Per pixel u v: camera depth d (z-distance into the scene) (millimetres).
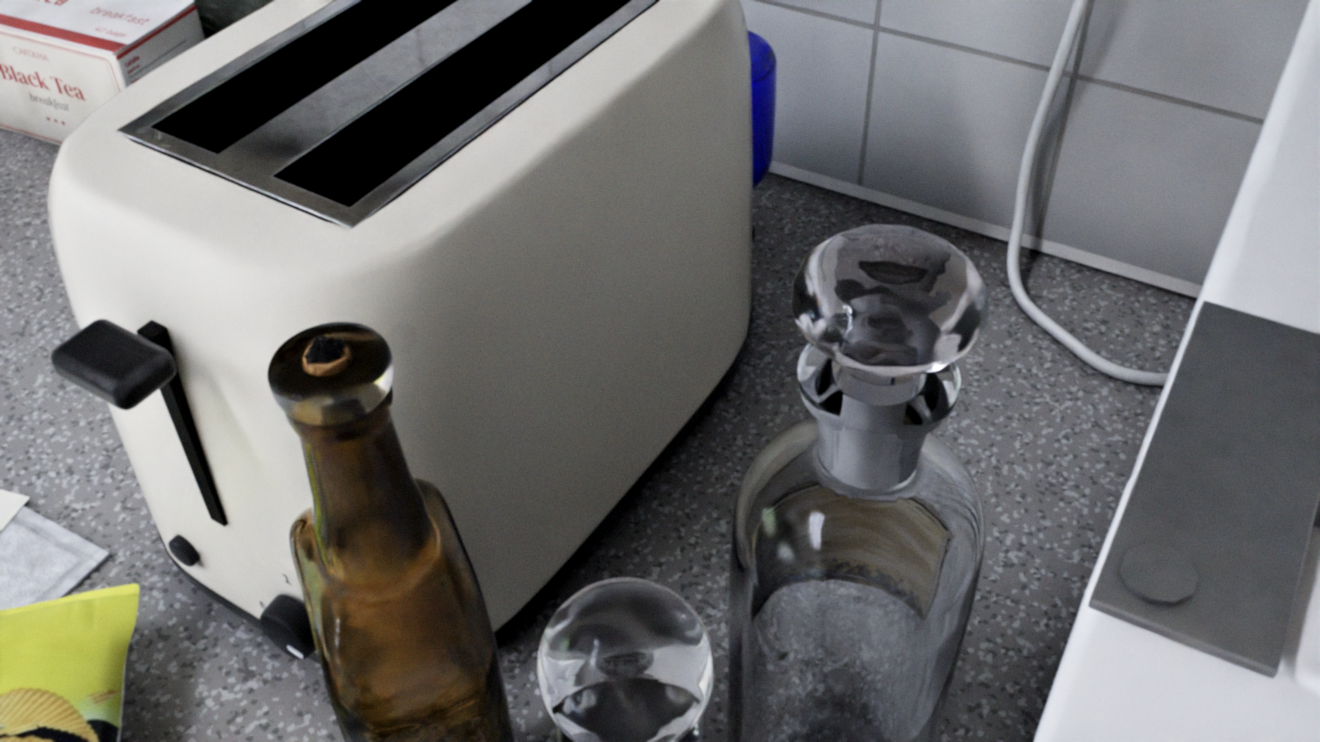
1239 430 187
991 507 533
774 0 650
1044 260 655
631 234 448
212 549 461
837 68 656
